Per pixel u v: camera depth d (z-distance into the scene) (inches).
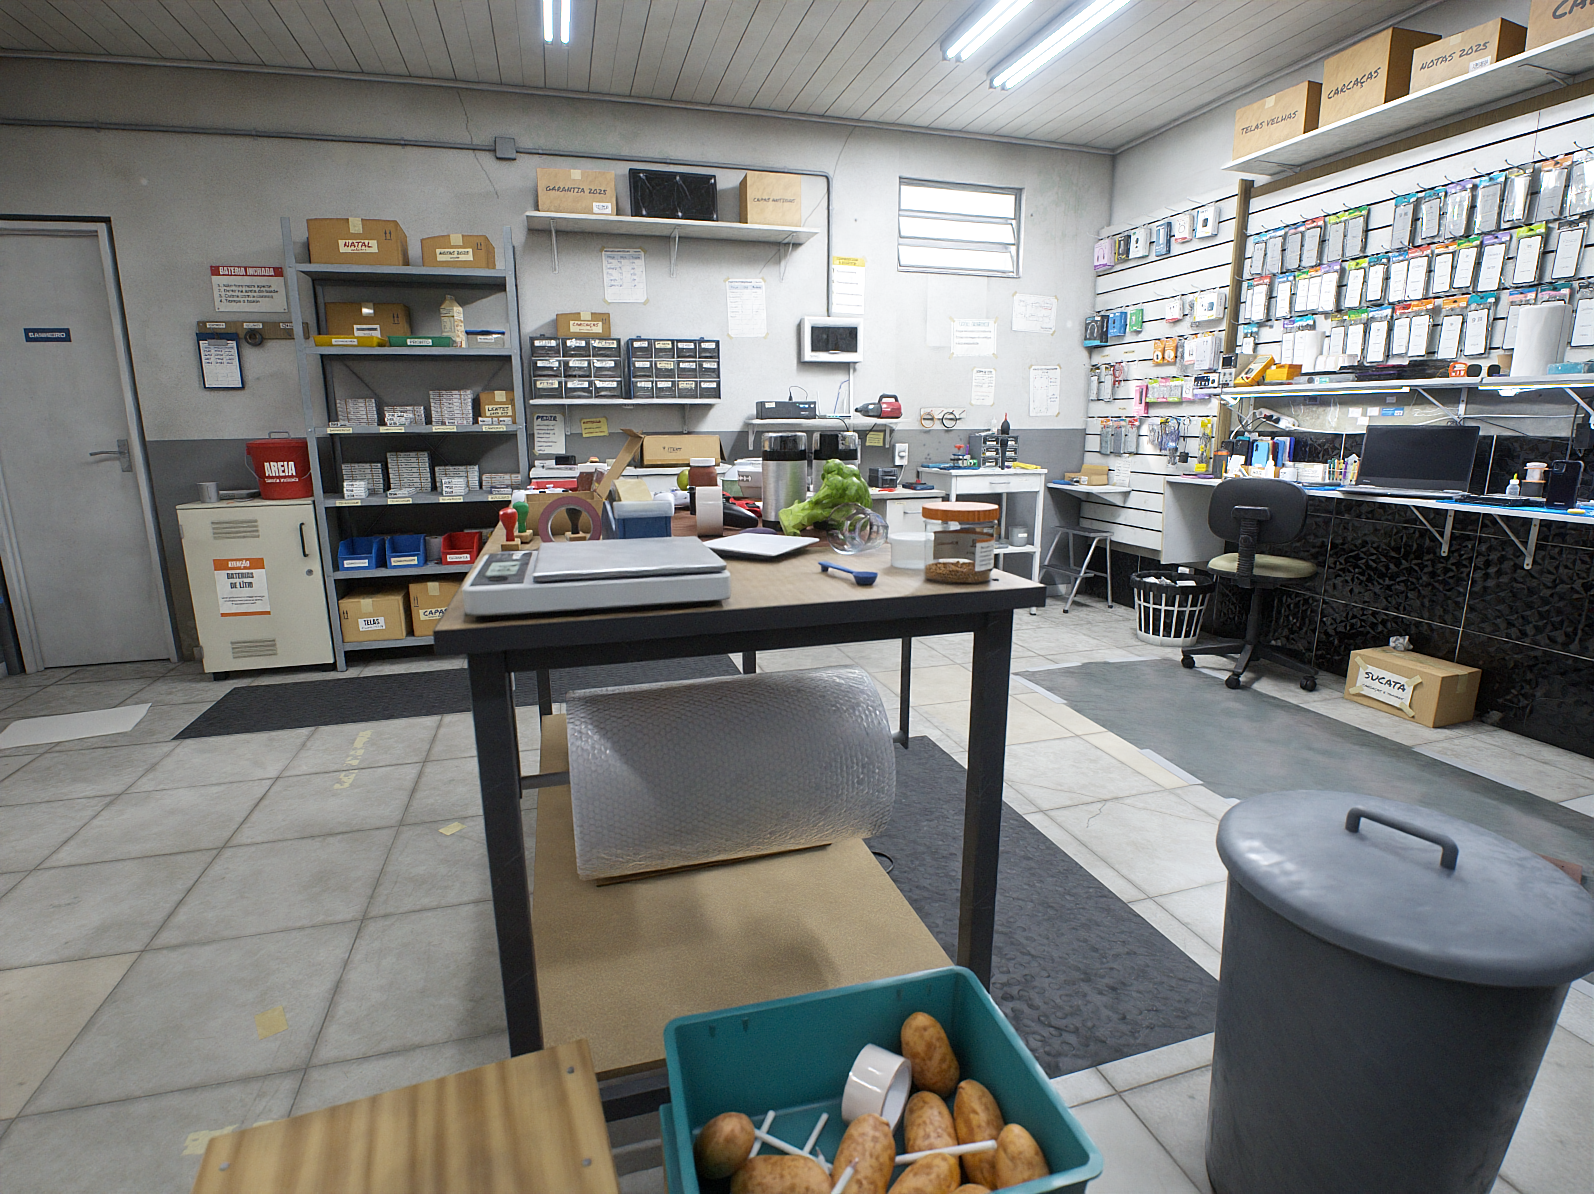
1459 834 39.99
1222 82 141.28
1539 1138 46.26
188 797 92.71
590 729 45.21
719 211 157.87
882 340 173.07
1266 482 122.76
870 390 174.69
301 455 136.89
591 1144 29.62
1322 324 132.49
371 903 72.11
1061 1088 51.41
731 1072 36.75
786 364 168.21
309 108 134.83
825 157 161.45
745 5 115.51
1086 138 171.12
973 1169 32.88
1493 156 105.20
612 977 49.68
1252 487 124.17
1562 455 100.80
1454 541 114.85
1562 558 101.64
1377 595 127.01
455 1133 30.04
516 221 147.94
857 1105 35.13
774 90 146.19
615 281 155.00
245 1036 55.83
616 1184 28.03
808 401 163.83
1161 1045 54.79
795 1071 37.59
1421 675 112.00
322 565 137.41
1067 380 188.05
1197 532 154.23
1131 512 178.68
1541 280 101.11
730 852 47.81
